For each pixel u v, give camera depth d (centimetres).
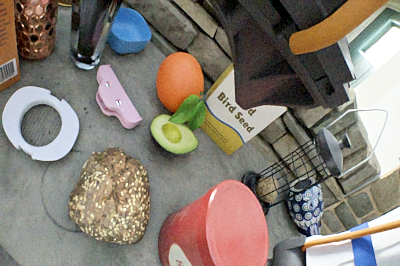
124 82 32.7
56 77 23.8
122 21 37.1
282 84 11.5
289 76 9.0
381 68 64.9
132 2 41.1
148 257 22.2
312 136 54.3
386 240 11.5
